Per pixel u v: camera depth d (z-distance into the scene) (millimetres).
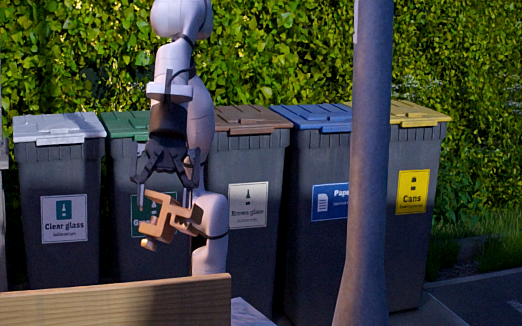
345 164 4080
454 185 5519
